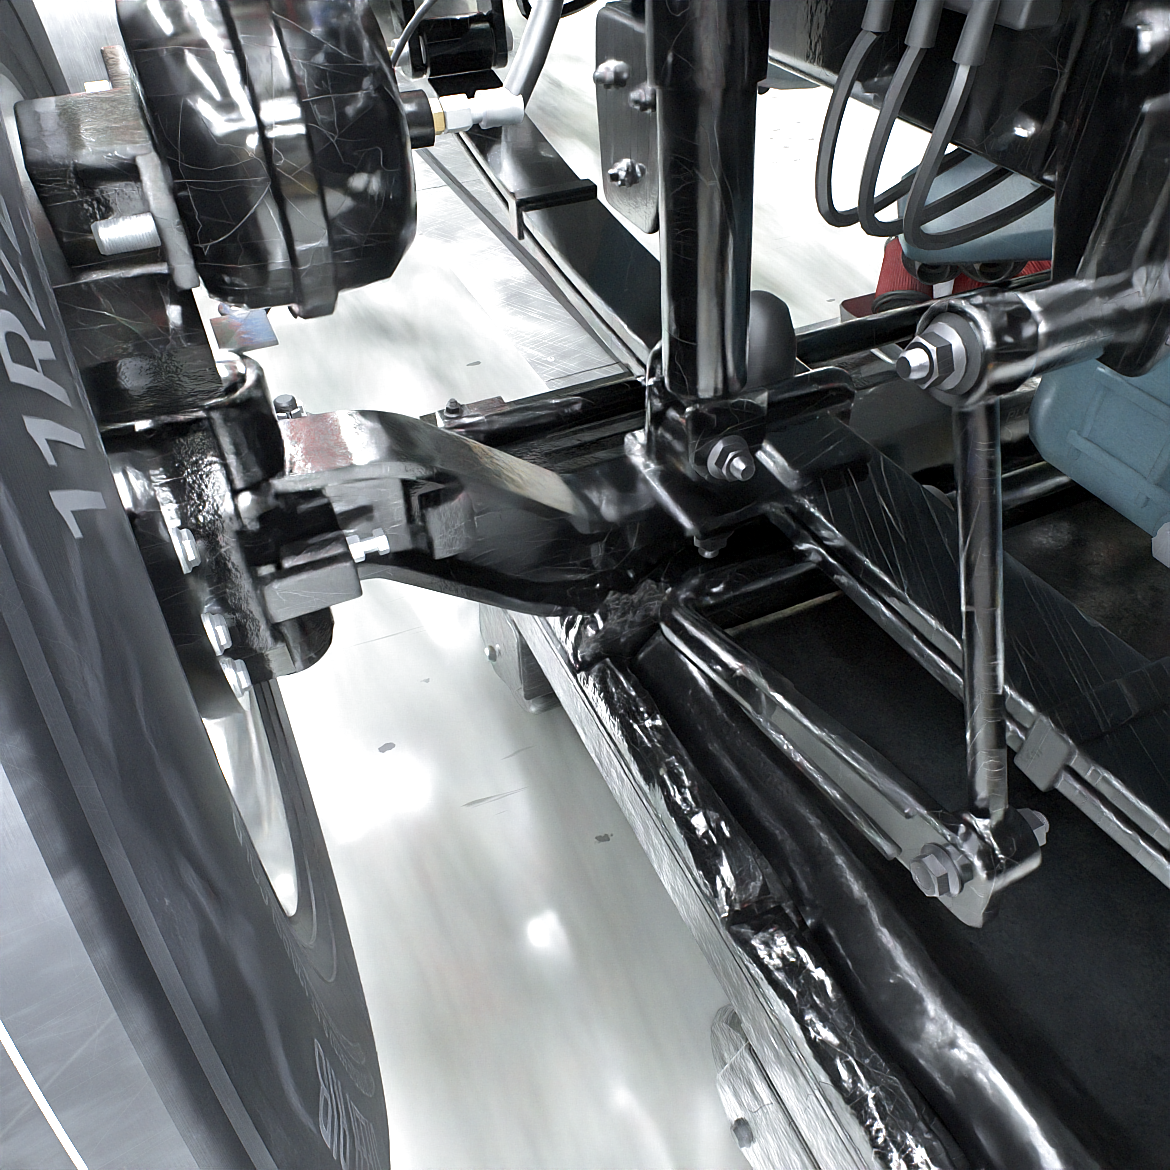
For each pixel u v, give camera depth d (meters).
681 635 0.739
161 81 0.410
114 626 0.261
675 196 0.574
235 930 0.296
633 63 0.776
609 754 0.867
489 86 1.285
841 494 0.728
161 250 0.486
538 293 2.323
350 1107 0.426
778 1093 0.742
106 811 0.231
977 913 0.492
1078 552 1.021
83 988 0.220
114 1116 0.233
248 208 0.435
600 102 0.851
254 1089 0.289
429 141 0.519
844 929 0.681
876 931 0.665
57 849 0.213
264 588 0.647
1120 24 0.394
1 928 0.209
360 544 0.695
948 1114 0.604
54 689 0.221
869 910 0.674
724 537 0.841
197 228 0.440
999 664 0.468
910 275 1.329
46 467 0.247
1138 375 0.441
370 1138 0.467
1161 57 0.386
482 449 0.793
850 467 0.746
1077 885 0.735
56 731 0.221
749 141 0.558
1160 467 0.699
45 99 0.460
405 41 0.716
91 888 0.221
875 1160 0.589
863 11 0.546
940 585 0.647
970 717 0.485
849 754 0.564
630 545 0.900
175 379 0.501
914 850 0.531
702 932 0.766
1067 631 0.608
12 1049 0.216
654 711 0.826
